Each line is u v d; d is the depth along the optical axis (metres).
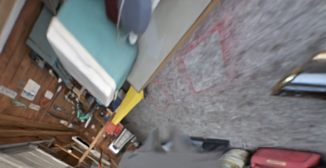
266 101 0.840
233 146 1.515
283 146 1.047
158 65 0.456
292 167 0.976
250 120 1.048
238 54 0.727
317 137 0.818
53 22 0.362
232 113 1.111
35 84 1.903
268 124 0.970
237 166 1.475
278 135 0.993
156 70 0.485
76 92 2.684
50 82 2.187
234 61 0.770
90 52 0.409
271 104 0.835
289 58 0.608
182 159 0.088
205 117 1.406
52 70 1.634
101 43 0.408
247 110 0.989
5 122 1.873
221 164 0.071
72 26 0.375
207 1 0.236
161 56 0.414
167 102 1.669
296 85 0.472
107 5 0.348
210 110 1.261
